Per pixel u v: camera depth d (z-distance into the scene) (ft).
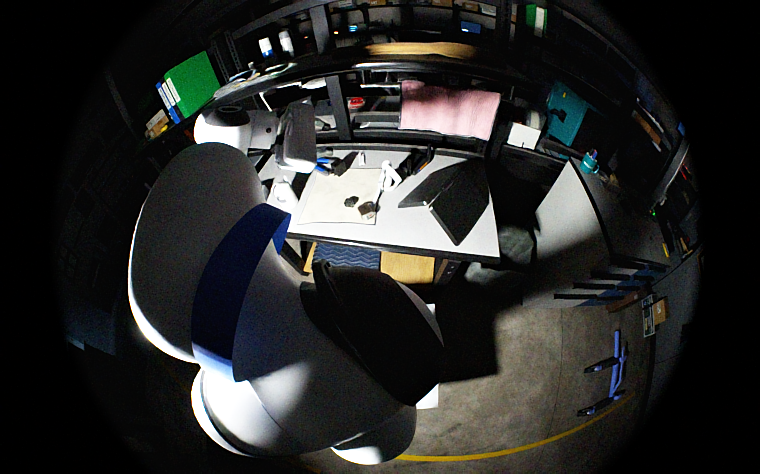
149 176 8.319
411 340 0.301
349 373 0.271
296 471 2.343
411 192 2.616
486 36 6.137
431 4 5.471
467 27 6.116
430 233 2.381
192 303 0.180
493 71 1.169
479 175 2.819
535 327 3.717
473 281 3.926
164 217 0.190
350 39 8.789
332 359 0.273
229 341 0.194
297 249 5.461
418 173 2.915
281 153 1.247
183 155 0.302
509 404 2.904
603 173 2.088
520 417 2.639
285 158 1.227
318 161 3.222
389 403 0.281
